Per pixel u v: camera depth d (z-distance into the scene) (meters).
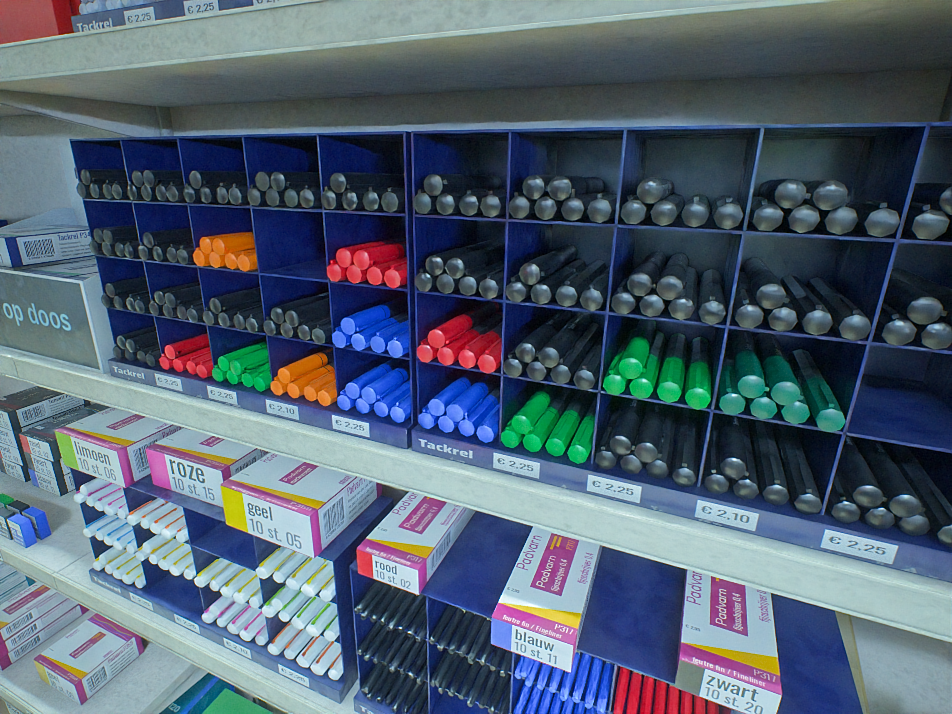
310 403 0.536
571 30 0.353
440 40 0.385
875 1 0.283
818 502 0.361
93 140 0.569
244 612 0.689
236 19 0.412
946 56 0.415
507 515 0.447
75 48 0.493
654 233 0.484
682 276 0.372
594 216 0.364
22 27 0.536
